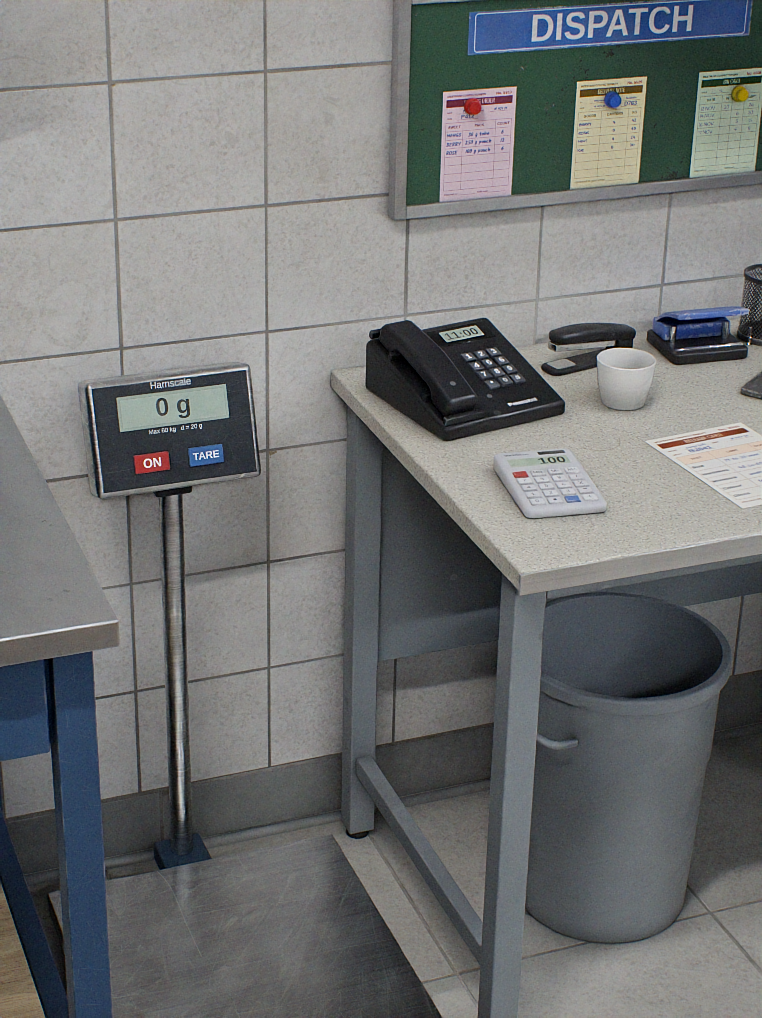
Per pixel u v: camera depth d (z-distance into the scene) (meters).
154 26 2.324
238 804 2.874
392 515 2.690
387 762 2.943
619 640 2.766
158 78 2.354
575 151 2.588
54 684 1.825
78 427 2.515
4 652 1.755
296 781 2.895
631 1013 2.564
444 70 2.469
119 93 2.343
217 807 2.862
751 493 2.284
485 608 2.819
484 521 2.206
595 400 2.533
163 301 2.482
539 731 2.584
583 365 2.623
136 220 2.422
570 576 2.119
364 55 2.437
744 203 2.743
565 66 2.529
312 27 2.397
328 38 2.410
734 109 2.650
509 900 2.355
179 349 2.519
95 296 2.445
